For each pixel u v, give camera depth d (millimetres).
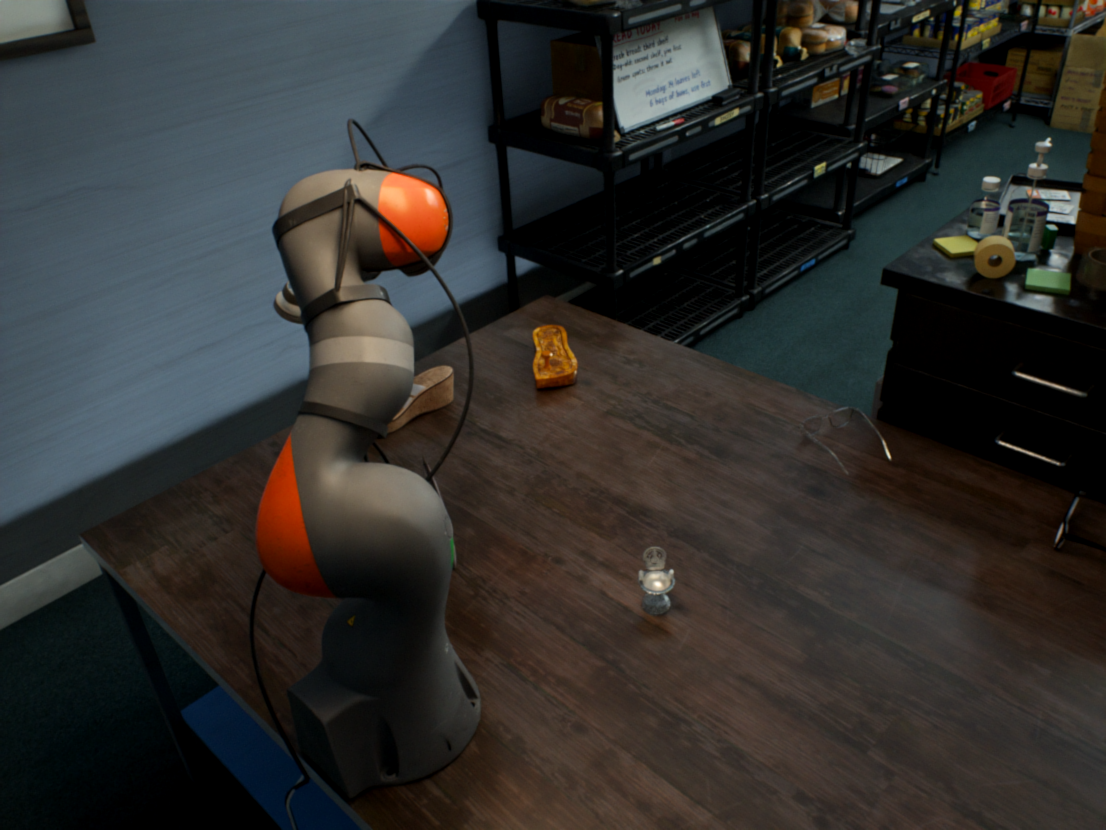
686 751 1318
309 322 1211
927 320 1893
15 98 2247
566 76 3315
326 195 1210
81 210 2448
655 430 1983
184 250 2694
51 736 2355
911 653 1443
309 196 1221
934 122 5068
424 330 3494
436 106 3170
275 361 3057
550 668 1456
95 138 2411
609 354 2263
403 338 1214
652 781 1280
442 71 3137
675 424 1998
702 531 1706
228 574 1676
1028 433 1847
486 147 3399
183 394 2854
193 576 1676
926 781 1259
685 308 3916
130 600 1881
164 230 2630
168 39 2457
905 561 1613
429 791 1286
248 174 2756
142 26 2399
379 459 1948
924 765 1279
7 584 2647
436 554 1161
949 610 1513
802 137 4372
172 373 2803
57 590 2765
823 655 1449
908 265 1909
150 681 2001
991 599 1529
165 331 2739
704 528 1712
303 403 1184
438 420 2059
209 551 1731
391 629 1200
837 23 4306
